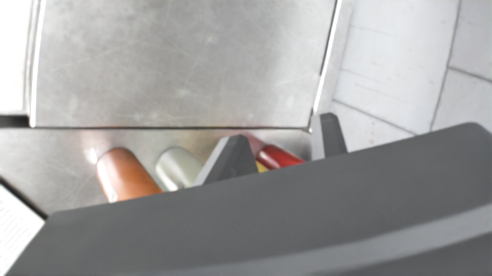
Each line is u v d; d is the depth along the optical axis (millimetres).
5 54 343
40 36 324
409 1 469
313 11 506
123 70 389
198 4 410
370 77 536
